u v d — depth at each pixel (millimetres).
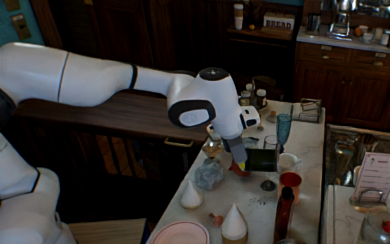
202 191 1107
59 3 3263
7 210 723
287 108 1654
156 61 2881
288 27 3010
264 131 1456
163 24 2868
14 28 1471
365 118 3092
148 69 787
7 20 1433
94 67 651
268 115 1533
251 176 1196
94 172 1766
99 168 2219
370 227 845
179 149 2034
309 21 2706
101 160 1697
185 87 762
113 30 2713
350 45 2678
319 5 2867
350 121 3129
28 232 710
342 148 1587
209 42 3382
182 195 1082
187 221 957
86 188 1851
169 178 2374
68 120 1376
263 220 1028
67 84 617
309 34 2755
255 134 1428
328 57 2762
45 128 1602
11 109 591
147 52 2788
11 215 713
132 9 2583
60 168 1763
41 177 796
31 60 587
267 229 999
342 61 2786
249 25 2998
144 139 1570
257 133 1437
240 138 874
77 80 624
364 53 2723
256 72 3521
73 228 1138
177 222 950
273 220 1032
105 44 2795
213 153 1176
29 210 737
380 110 3023
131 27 2682
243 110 876
